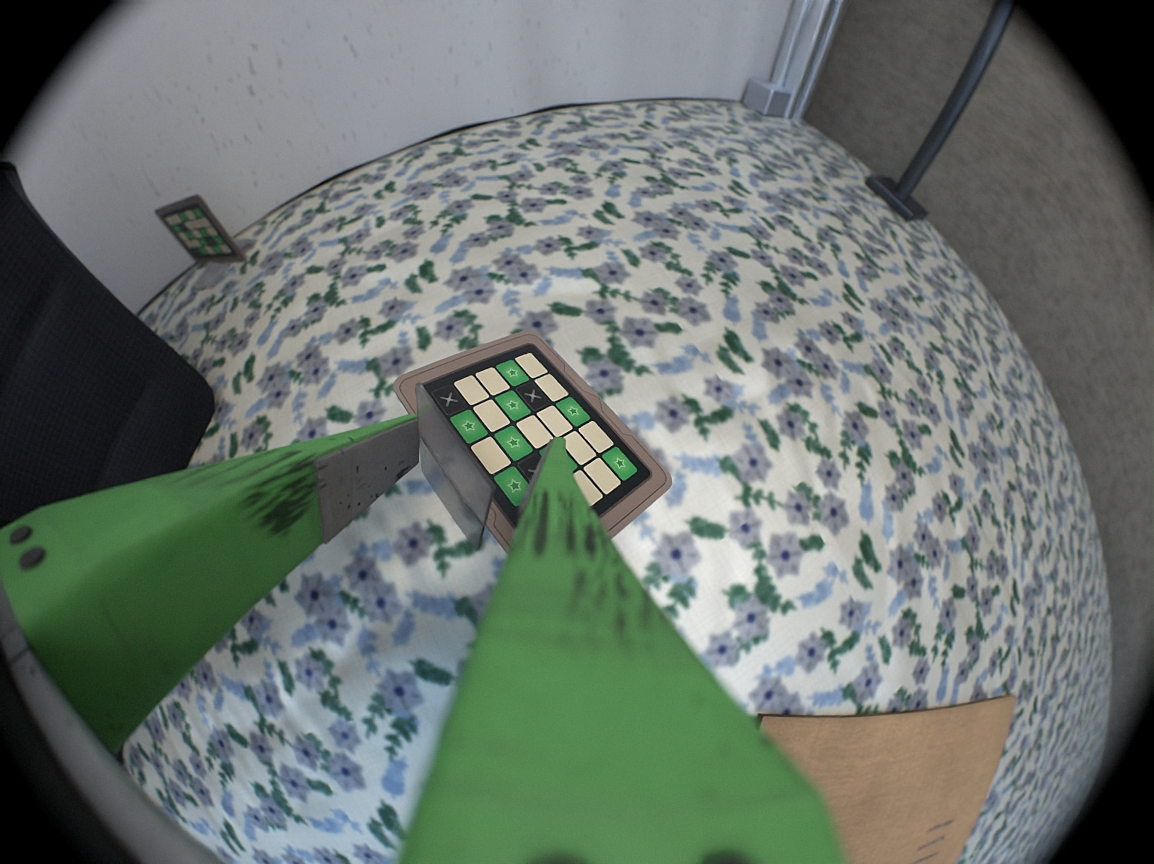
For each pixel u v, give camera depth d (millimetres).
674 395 147
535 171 205
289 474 57
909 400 150
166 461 116
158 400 103
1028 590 108
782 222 195
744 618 117
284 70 120
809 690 106
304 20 94
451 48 169
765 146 241
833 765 90
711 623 117
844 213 209
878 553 123
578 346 154
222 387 149
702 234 184
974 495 131
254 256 186
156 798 62
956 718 87
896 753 87
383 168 215
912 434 143
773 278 174
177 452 123
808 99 259
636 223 185
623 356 153
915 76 151
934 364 160
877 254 193
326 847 77
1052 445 144
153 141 91
